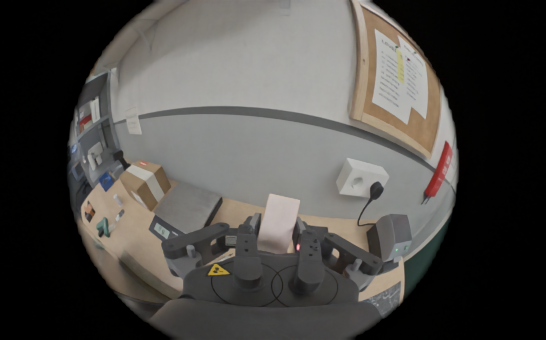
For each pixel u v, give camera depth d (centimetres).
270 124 28.1
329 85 20.3
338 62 16.8
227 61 21.6
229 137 32.2
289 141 29.3
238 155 34.6
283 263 5.4
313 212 40.5
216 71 23.2
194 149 37.2
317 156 29.6
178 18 11.8
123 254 14.3
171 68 23.2
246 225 9.6
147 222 29.7
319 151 28.7
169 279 17.1
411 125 15.1
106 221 17.9
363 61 13.2
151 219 31.3
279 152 31.4
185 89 26.8
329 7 7.7
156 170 37.2
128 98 31.1
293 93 23.3
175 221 29.7
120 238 18.5
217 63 22.0
